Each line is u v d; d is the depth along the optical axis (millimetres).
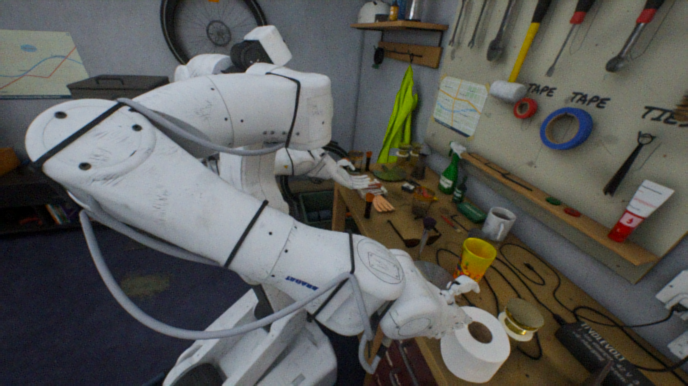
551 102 761
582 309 691
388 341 323
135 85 1479
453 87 1143
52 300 1545
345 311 293
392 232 916
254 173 624
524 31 820
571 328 595
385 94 1854
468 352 489
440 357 563
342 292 270
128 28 1746
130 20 1728
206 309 1557
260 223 259
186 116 270
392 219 982
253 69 493
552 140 729
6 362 1258
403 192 1161
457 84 1119
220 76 308
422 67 1405
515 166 889
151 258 1866
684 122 523
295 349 1034
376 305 289
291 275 265
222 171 658
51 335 1376
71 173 205
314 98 375
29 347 1320
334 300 276
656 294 580
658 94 554
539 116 797
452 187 1145
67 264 1775
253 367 880
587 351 554
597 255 683
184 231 238
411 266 353
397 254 359
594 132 667
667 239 559
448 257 827
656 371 539
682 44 517
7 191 1706
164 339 1395
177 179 240
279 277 265
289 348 1110
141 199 223
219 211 247
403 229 935
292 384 931
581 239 716
